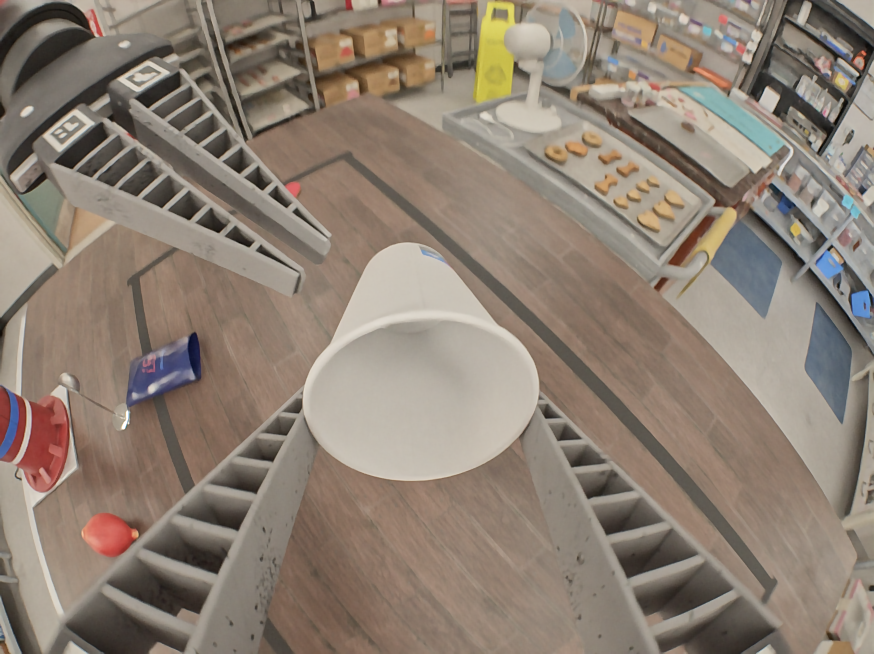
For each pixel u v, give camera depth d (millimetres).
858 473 994
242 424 457
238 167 117
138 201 84
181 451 428
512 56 2142
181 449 430
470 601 346
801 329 1573
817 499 347
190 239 100
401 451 125
